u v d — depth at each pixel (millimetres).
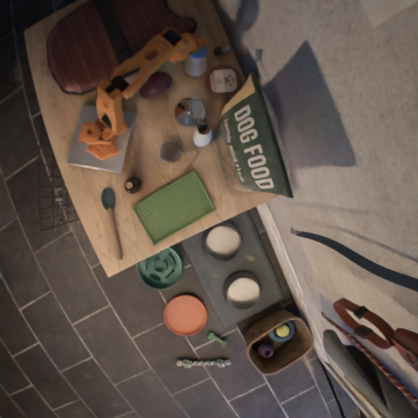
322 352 1544
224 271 1444
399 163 390
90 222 682
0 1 685
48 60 526
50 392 1285
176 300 1399
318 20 367
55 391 1294
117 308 1328
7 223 1062
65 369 1296
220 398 1596
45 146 1057
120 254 711
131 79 629
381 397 687
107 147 637
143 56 434
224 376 1572
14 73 891
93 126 561
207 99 702
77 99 596
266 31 527
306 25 401
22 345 1192
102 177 668
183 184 731
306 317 1482
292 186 869
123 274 1306
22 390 1224
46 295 1199
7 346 1160
